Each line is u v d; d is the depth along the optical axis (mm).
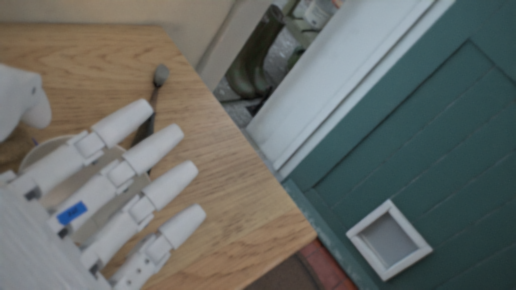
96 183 199
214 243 383
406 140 1471
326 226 1732
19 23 429
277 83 2414
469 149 1353
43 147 281
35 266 130
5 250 123
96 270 179
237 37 681
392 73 1444
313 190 1740
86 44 462
